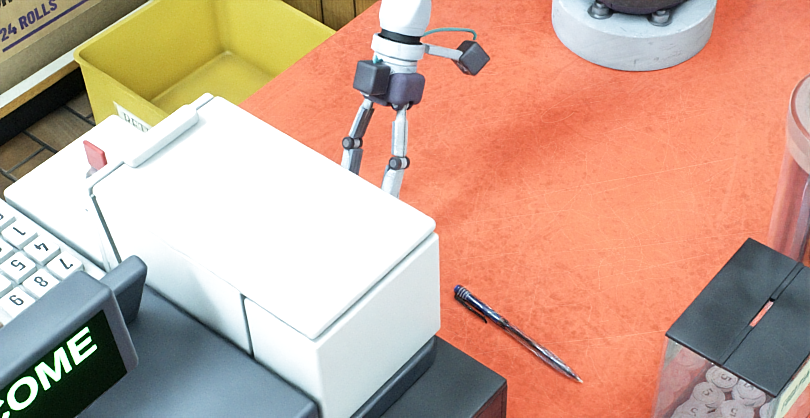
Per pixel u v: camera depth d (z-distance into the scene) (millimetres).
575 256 1182
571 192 1237
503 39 1395
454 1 1443
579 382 1086
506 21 1416
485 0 1443
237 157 928
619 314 1135
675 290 1152
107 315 685
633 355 1104
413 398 950
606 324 1127
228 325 896
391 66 1133
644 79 1345
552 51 1380
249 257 863
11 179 2588
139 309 922
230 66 2803
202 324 913
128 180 915
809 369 960
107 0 2682
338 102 1333
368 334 875
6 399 651
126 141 1075
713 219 1209
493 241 1197
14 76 2584
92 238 1001
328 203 895
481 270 1173
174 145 938
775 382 917
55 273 970
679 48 1342
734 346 940
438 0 1445
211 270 861
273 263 858
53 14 2586
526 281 1163
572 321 1131
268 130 947
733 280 982
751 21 1406
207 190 906
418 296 908
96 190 911
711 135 1286
